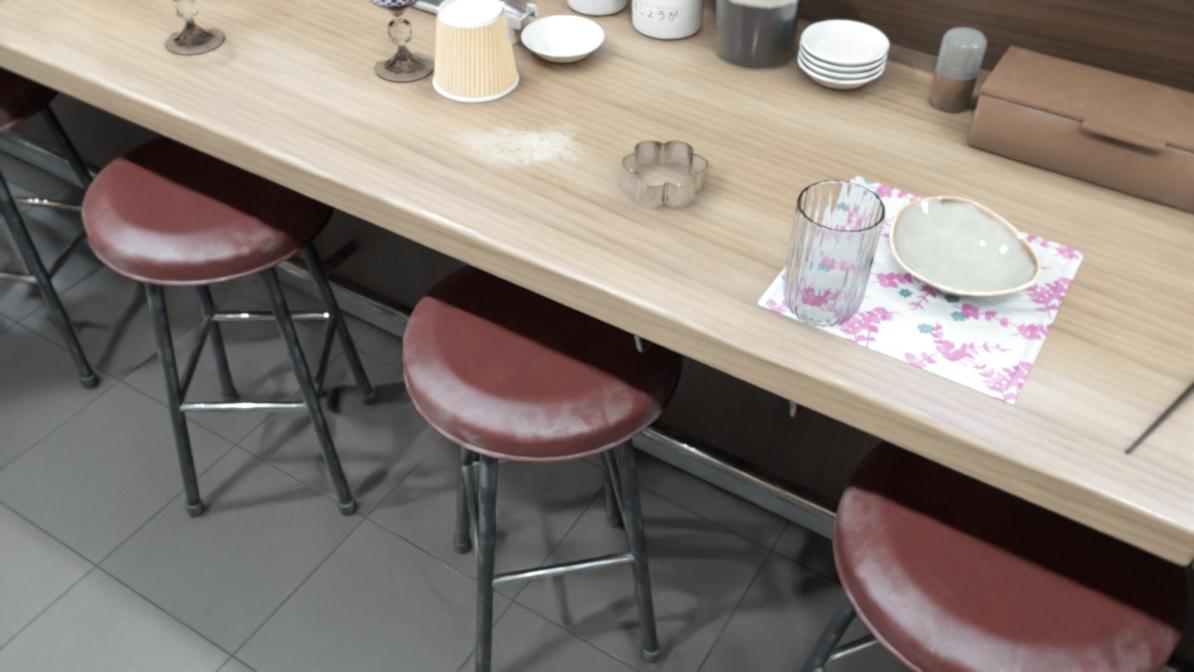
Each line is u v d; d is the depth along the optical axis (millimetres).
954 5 1126
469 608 1649
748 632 1622
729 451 1761
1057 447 759
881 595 1007
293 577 1687
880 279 892
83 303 2157
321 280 1718
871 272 898
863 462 1128
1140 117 961
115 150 2268
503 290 1299
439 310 1273
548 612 1645
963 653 961
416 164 1011
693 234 936
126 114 1126
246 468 1848
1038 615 975
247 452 1874
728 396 1682
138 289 2189
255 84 1115
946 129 1063
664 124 1065
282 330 1540
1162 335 845
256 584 1677
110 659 1581
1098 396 796
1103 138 963
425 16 1229
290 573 1693
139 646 1597
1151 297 879
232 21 1216
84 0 1250
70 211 2380
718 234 936
